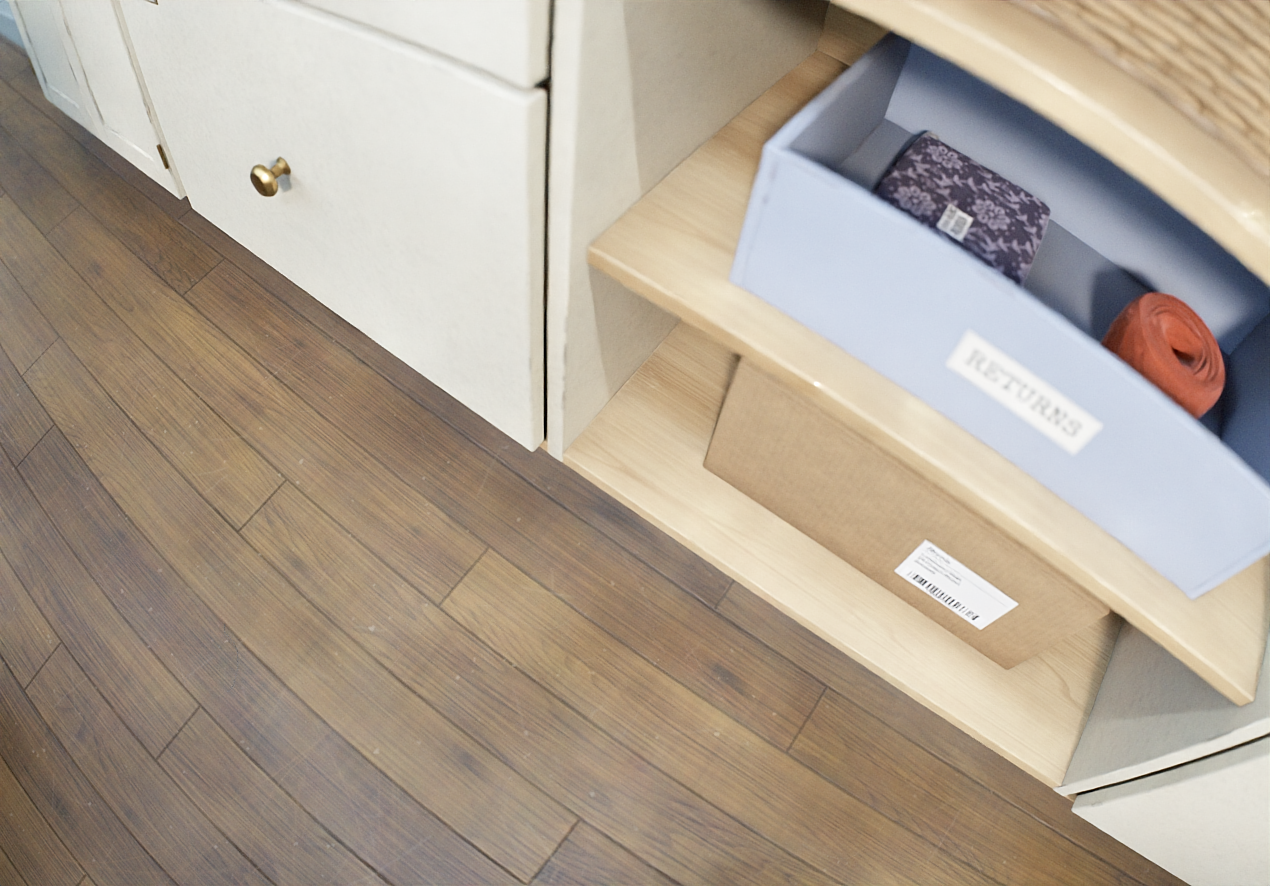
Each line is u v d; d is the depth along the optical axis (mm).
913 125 616
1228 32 216
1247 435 451
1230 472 355
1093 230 569
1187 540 410
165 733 666
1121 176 515
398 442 849
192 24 534
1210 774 431
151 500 784
